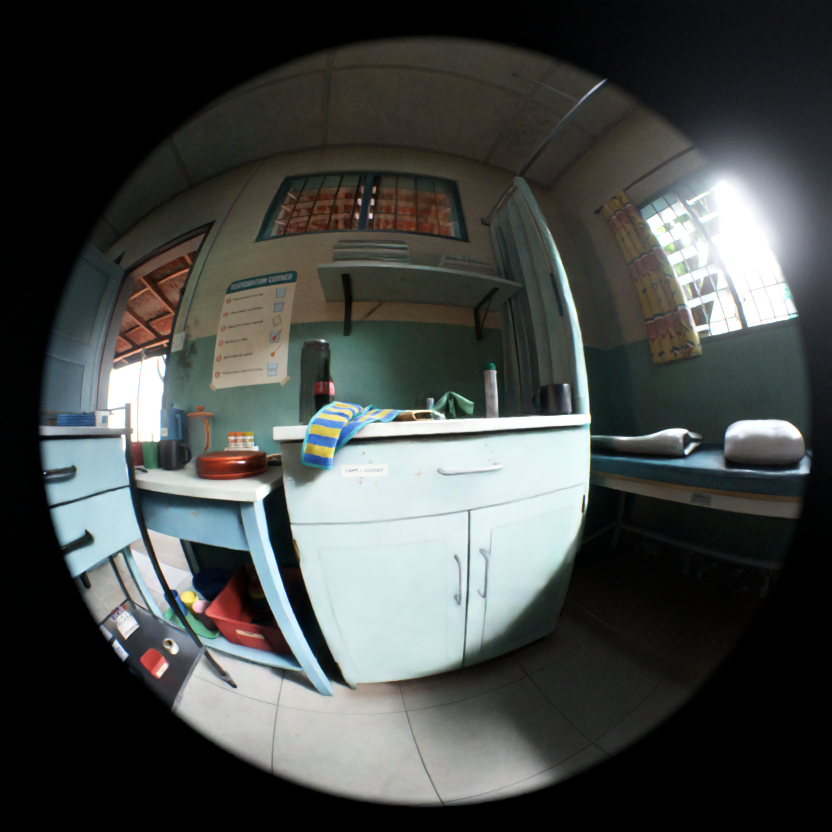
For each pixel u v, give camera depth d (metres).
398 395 0.888
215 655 0.305
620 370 1.093
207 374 0.699
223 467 0.381
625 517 1.028
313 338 0.816
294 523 0.393
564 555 0.530
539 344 0.757
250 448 0.657
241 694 0.195
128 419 0.223
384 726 0.249
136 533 0.194
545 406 0.605
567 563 0.538
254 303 0.750
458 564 0.426
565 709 0.213
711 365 0.504
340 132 0.681
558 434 0.526
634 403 1.014
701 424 0.591
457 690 0.404
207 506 0.328
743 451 0.190
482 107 0.503
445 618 0.445
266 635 0.367
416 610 0.430
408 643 0.421
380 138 0.811
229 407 0.727
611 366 1.157
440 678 0.465
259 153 0.601
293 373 0.796
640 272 0.716
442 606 0.444
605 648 0.400
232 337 0.728
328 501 0.403
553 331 0.694
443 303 0.920
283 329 0.785
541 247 0.677
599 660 0.358
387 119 0.633
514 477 0.492
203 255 0.653
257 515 0.356
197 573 0.535
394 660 0.410
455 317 0.952
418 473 0.443
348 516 0.410
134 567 0.216
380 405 0.872
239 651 0.311
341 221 1.528
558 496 0.524
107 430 0.152
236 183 0.646
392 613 0.417
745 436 0.191
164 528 0.283
